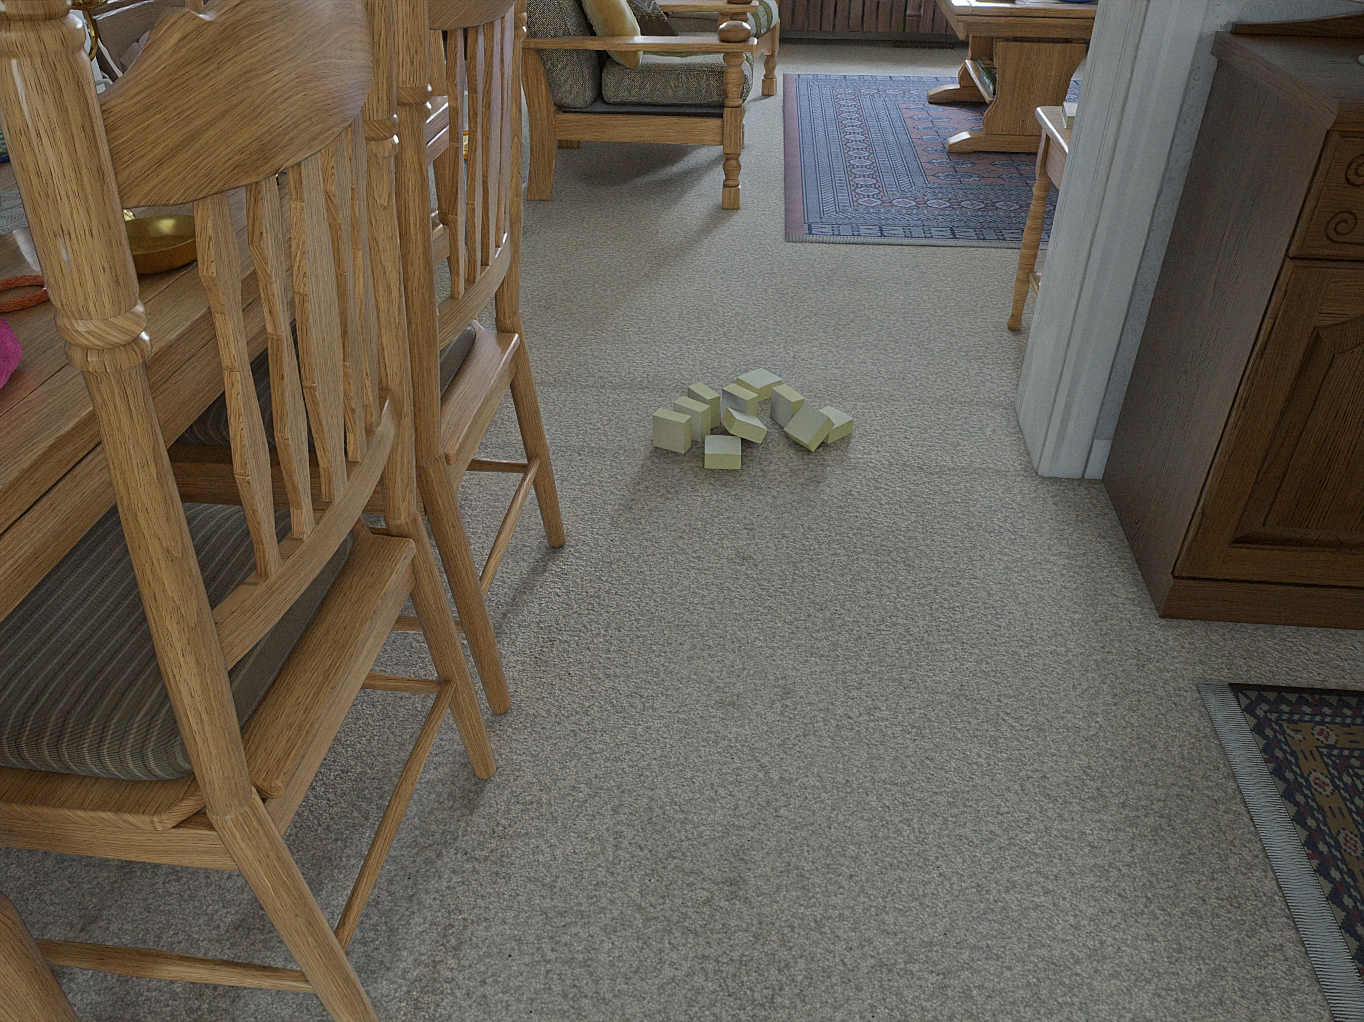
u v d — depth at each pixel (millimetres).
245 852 844
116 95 531
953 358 2492
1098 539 1887
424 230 1081
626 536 1900
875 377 2412
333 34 713
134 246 1077
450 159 1131
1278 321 1372
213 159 597
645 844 1343
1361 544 1583
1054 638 1666
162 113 556
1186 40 1559
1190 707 1537
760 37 4223
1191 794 1403
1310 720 1505
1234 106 1509
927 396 2335
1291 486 1525
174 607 678
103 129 510
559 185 3607
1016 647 1649
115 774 861
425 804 1396
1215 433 1524
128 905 1265
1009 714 1529
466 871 1309
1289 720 1505
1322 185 1263
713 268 2967
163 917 1251
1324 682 1578
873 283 2874
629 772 1442
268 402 1346
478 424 1453
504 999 1167
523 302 2774
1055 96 3743
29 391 821
